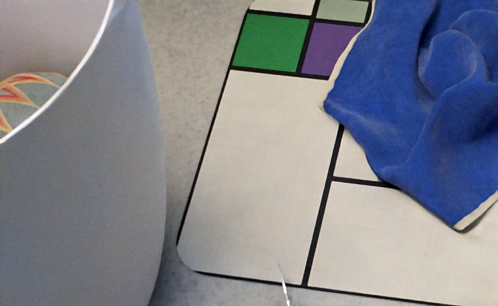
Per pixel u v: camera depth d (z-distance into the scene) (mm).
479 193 954
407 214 949
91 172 688
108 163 701
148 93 741
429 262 927
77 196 689
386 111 992
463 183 955
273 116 1000
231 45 1041
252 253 934
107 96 674
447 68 980
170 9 1064
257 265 929
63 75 861
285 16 1055
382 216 948
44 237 689
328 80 1015
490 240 935
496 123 984
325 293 916
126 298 824
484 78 941
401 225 944
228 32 1049
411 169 933
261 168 974
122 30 679
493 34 999
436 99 988
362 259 929
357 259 929
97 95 663
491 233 938
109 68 668
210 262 931
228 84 1018
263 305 912
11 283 704
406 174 935
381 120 988
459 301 909
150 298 917
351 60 1021
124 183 730
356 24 1048
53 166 656
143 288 850
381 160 961
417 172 933
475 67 949
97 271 757
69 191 680
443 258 928
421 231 941
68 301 757
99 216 720
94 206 709
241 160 978
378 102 995
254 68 1026
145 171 757
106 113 679
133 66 703
